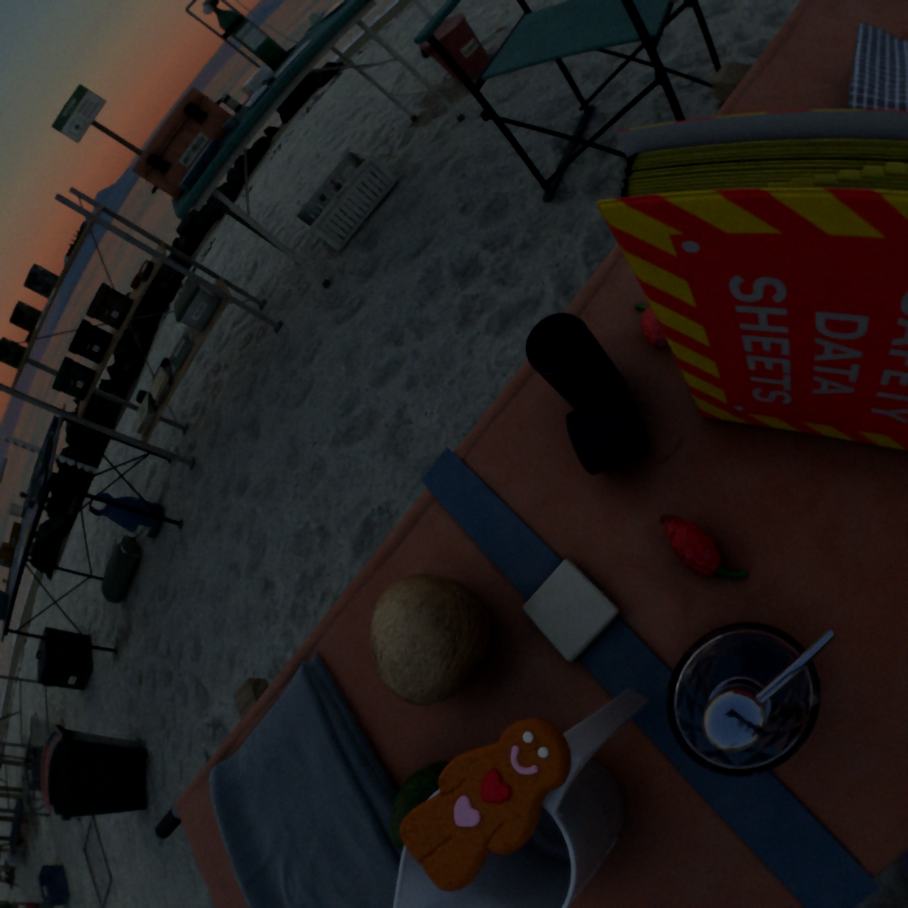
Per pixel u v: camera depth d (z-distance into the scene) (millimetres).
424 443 1338
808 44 400
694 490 370
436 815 253
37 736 2570
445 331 1451
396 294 1691
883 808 184
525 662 409
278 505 1692
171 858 1437
